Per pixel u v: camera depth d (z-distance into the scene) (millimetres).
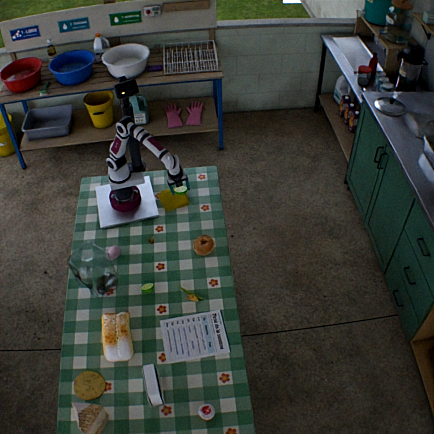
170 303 2099
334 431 2366
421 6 3071
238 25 3685
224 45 3816
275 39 3818
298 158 3889
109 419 1723
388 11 3270
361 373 2600
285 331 2816
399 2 3031
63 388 1807
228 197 3591
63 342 1957
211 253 2290
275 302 2956
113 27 3537
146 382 1712
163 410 1755
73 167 3860
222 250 2302
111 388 1816
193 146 4010
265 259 3189
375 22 3377
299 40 3843
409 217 2506
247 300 2970
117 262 2258
